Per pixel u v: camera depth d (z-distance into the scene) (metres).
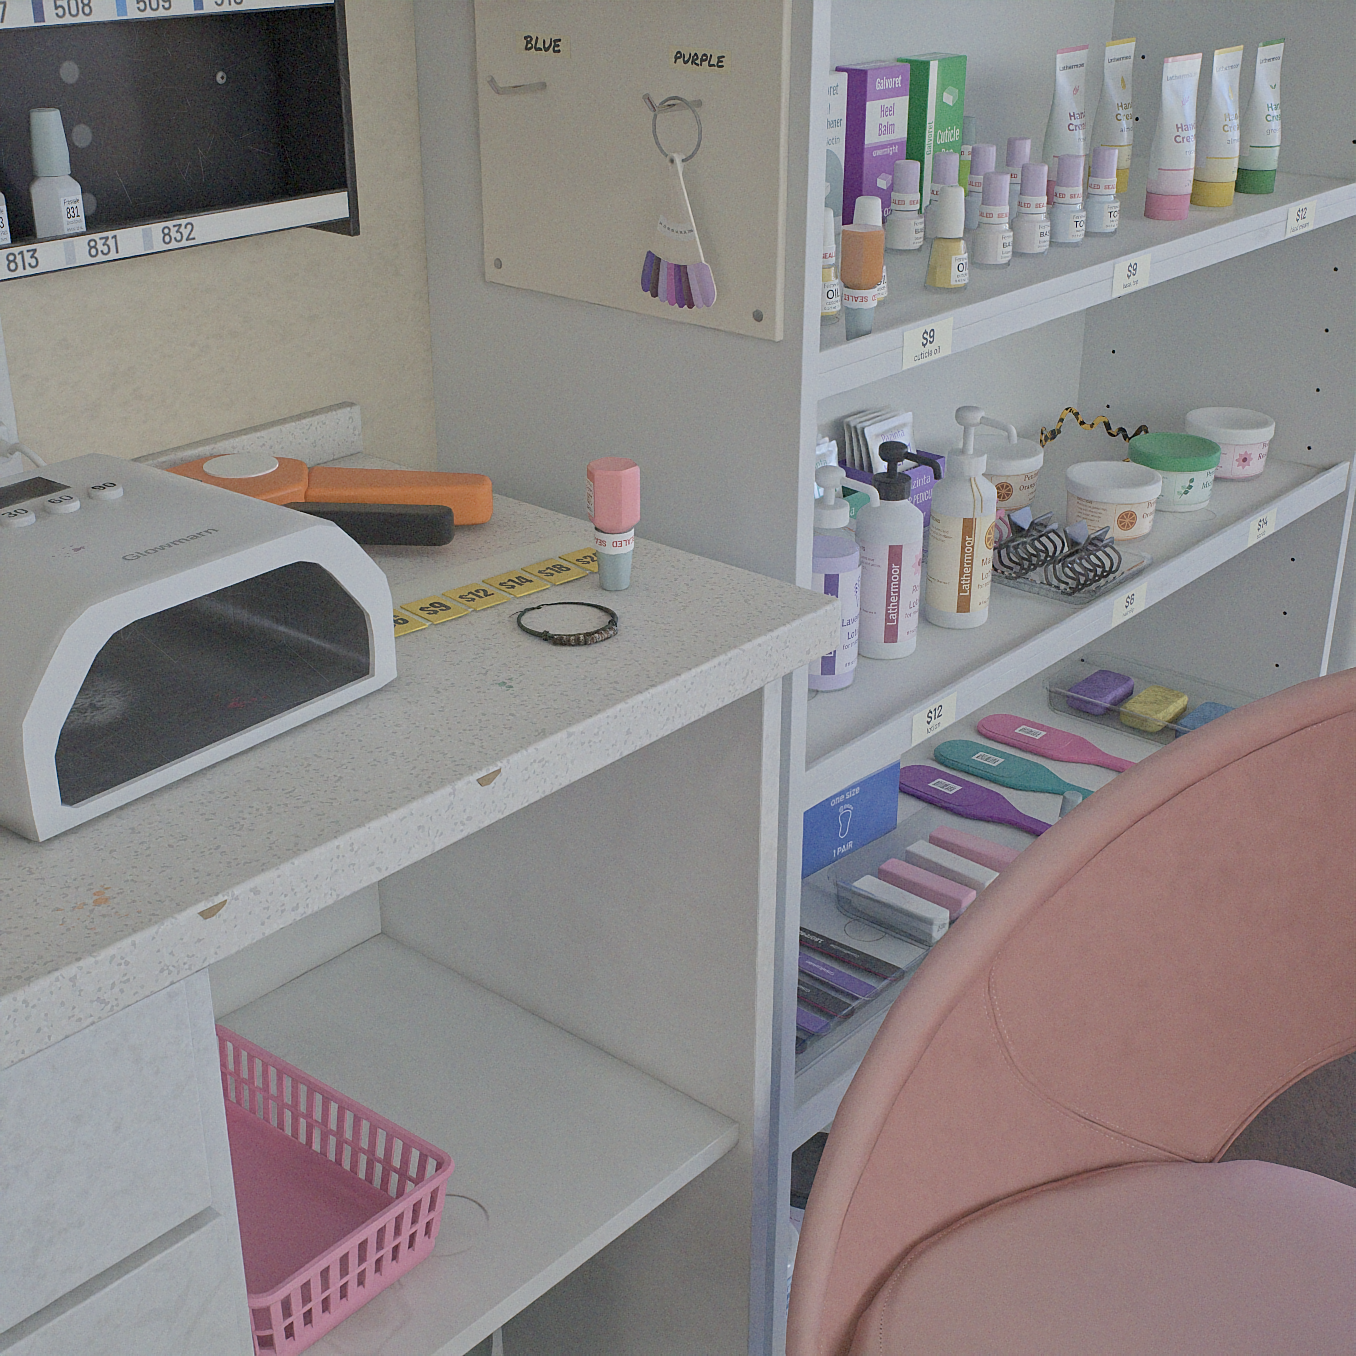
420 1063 1.352
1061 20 1.922
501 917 1.400
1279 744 1.290
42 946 0.758
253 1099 1.265
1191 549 1.734
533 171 1.268
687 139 1.172
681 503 1.285
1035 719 2.131
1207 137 1.721
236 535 0.896
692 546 1.291
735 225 1.169
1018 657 1.521
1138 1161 1.292
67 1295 0.836
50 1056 0.785
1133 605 1.662
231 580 0.880
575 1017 1.378
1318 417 1.988
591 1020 1.366
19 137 1.104
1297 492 1.889
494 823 1.369
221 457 1.228
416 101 1.331
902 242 1.536
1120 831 1.301
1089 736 2.092
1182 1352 1.107
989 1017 1.283
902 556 1.496
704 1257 1.366
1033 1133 1.277
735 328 1.195
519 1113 1.300
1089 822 1.298
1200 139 1.729
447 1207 1.211
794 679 1.270
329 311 1.323
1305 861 1.294
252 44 1.209
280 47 1.214
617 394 1.293
